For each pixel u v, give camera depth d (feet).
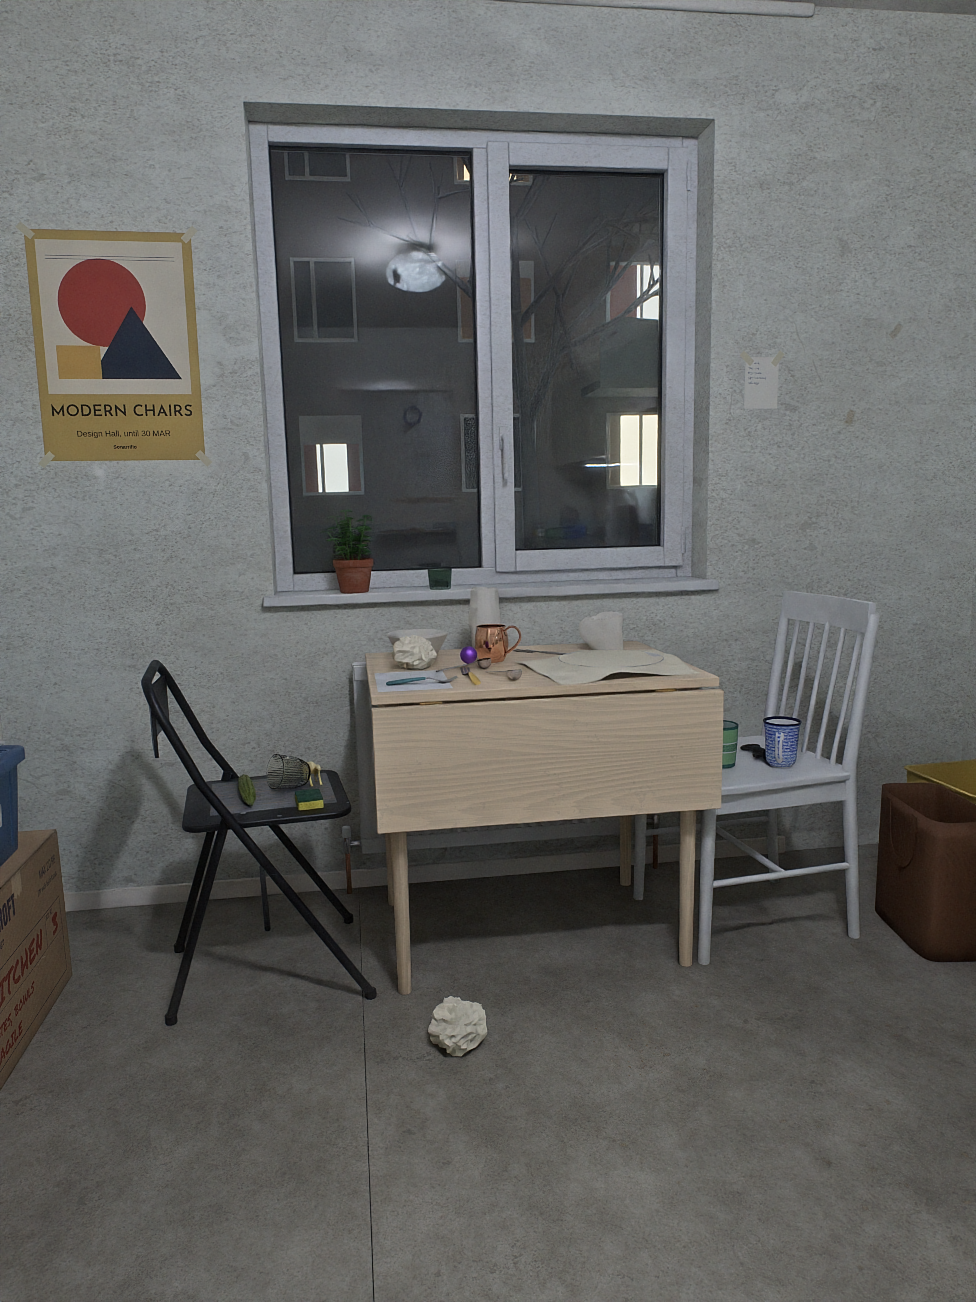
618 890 8.740
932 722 9.622
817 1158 5.118
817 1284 4.296
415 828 6.525
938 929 7.189
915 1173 4.986
